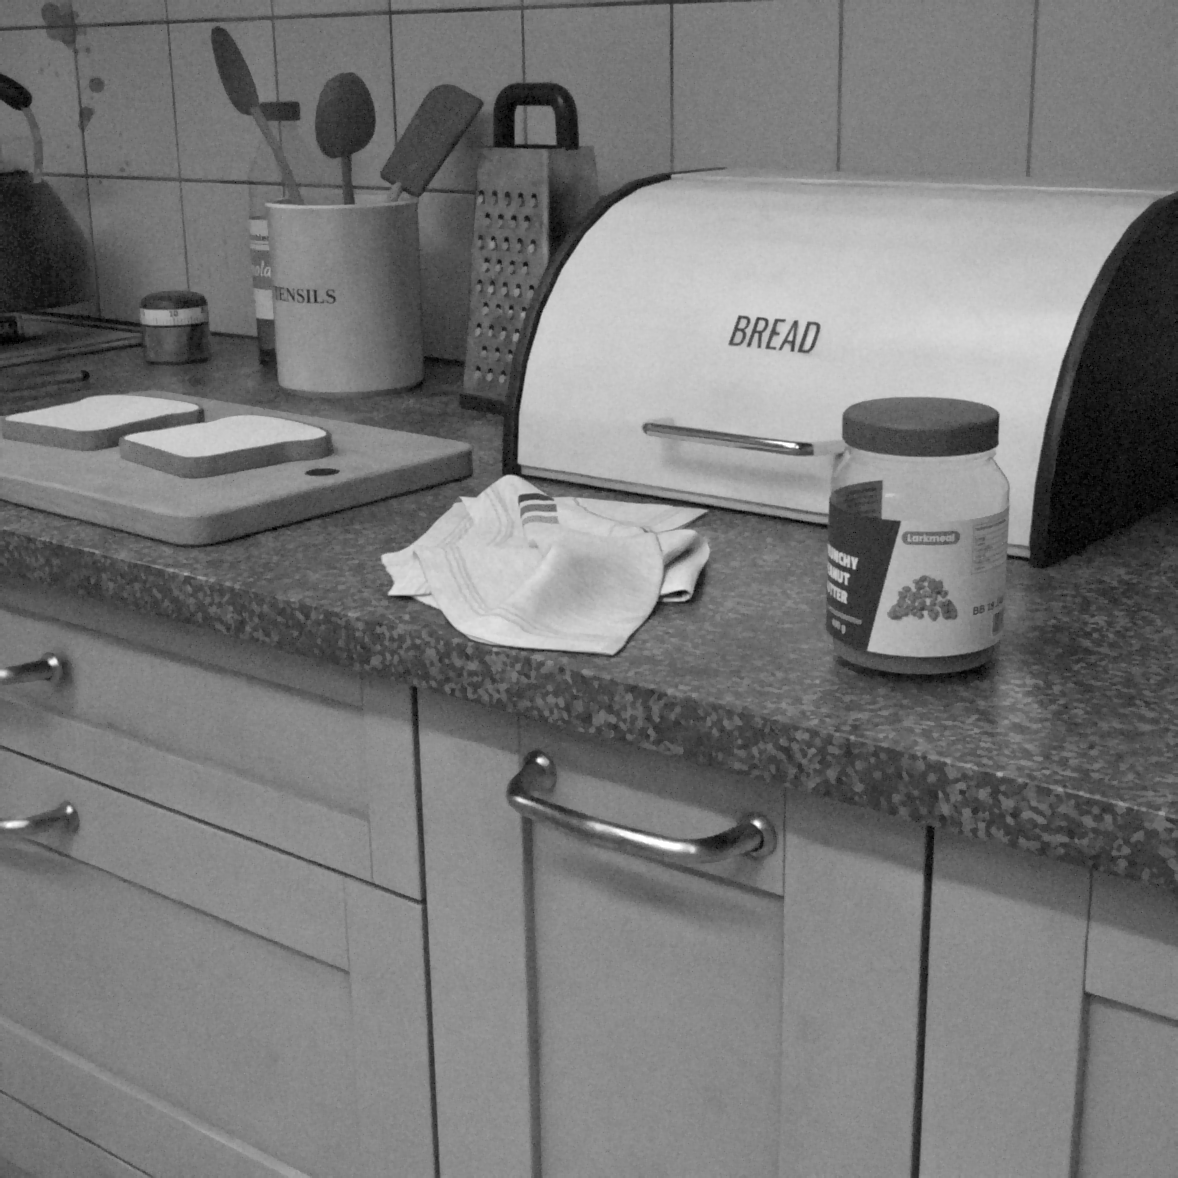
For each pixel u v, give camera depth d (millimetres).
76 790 1151
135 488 1067
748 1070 856
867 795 716
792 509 1038
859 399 1003
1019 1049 747
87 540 1030
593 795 866
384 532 1035
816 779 730
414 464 1125
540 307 1153
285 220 1418
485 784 911
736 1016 853
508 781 900
